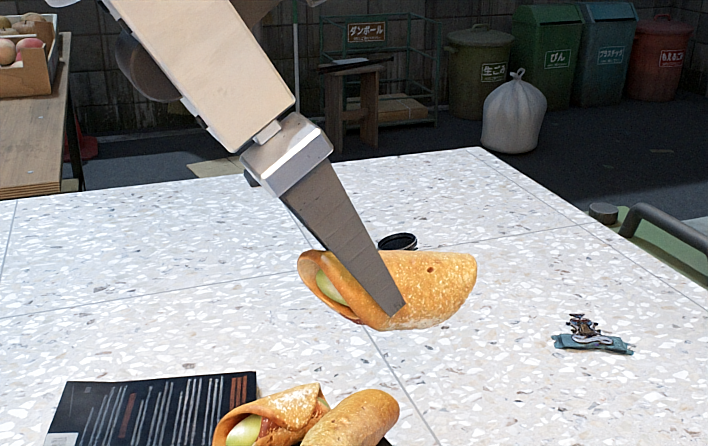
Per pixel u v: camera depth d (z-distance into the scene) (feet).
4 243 3.261
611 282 2.980
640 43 15.815
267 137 0.895
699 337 2.609
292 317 2.707
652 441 2.103
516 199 3.800
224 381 2.237
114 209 3.628
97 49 13.119
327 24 14.471
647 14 17.103
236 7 0.873
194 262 3.108
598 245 3.300
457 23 15.456
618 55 15.294
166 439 1.991
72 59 13.033
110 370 2.393
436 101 13.915
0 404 2.228
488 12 15.616
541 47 14.516
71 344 2.530
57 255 3.157
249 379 2.250
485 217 3.580
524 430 2.141
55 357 2.458
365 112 12.864
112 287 2.902
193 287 2.909
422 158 4.390
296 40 13.307
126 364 2.425
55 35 7.028
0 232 3.367
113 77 13.395
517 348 2.534
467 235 3.385
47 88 5.858
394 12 14.864
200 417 2.078
